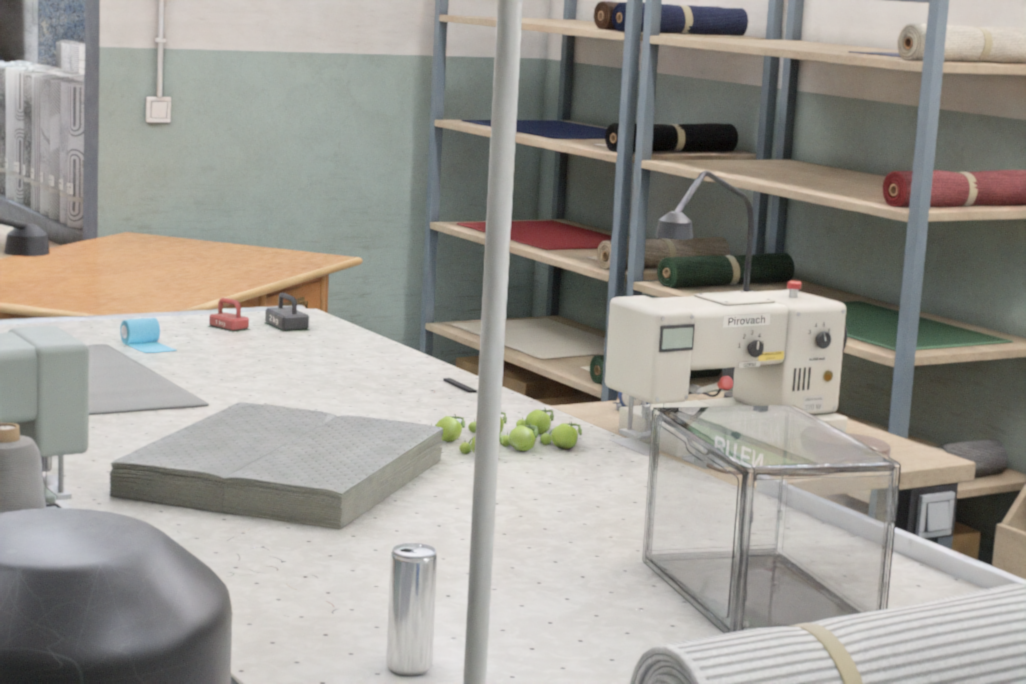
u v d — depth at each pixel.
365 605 2.584
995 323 5.092
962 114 5.155
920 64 4.491
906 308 4.577
